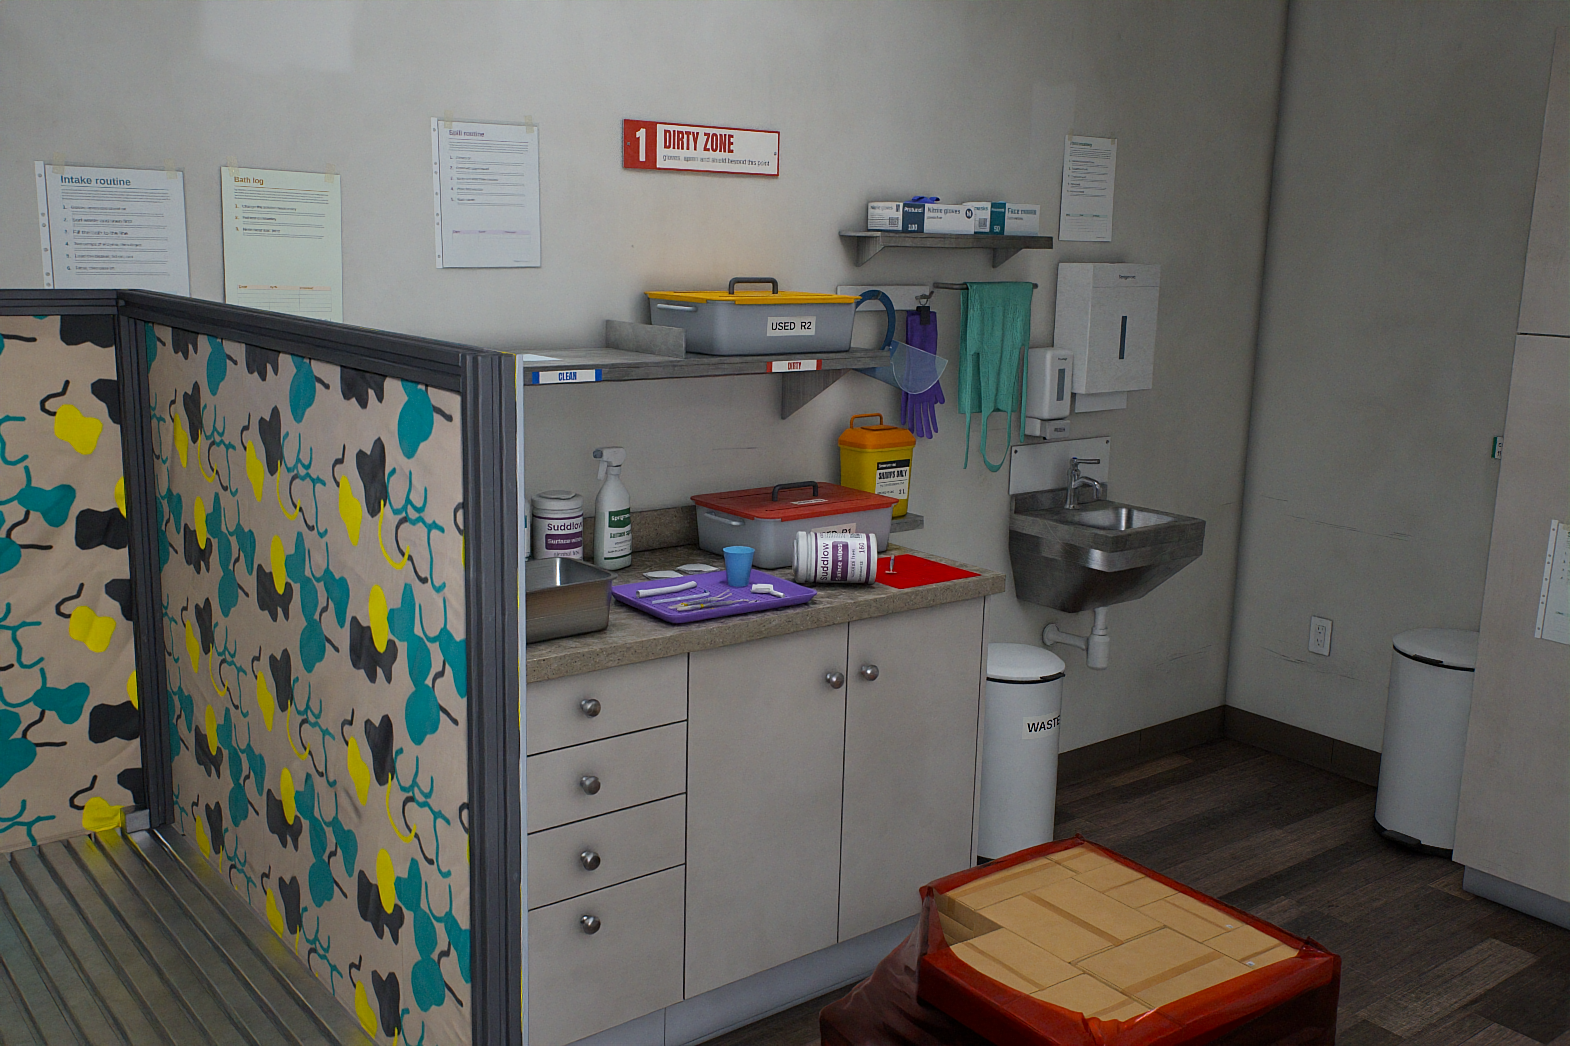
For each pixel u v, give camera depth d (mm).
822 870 3007
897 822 3124
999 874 2719
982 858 3815
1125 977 2347
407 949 1341
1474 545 4161
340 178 2727
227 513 1623
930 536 3868
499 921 1139
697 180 3220
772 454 3485
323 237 2723
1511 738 3548
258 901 1676
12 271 2417
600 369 2785
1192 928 2525
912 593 2977
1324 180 4407
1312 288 4473
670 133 3151
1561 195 3332
